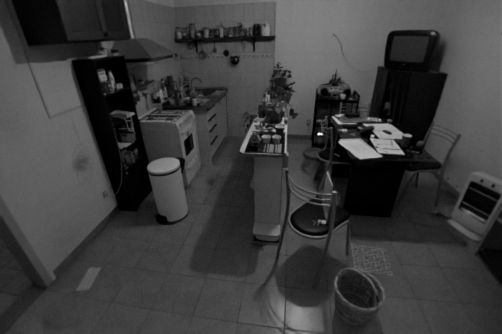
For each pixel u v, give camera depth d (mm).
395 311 1609
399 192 2842
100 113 2148
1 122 1470
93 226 2304
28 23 1523
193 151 3196
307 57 3752
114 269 1982
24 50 1571
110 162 2392
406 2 3220
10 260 2067
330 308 1653
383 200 2384
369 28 3438
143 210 2676
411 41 2964
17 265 2018
